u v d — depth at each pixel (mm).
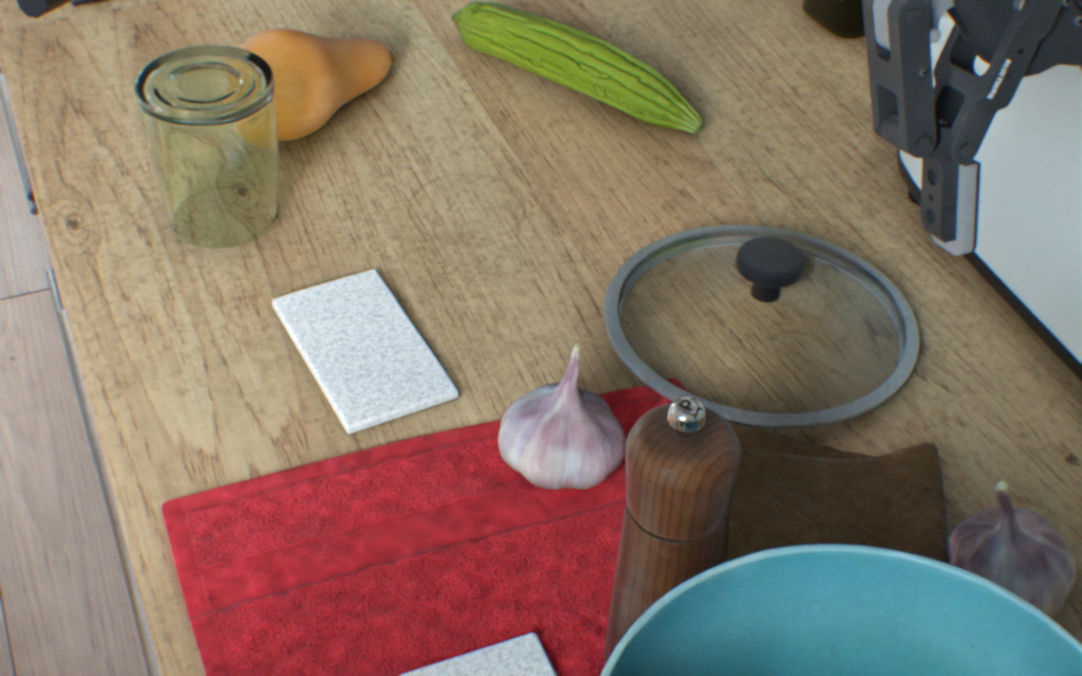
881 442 778
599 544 719
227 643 674
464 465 756
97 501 1984
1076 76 751
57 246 883
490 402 795
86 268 869
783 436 780
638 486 580
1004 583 669
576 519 730
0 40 1046
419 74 1023
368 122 981
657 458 571
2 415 2096
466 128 977
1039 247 809
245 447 768
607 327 818
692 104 1002
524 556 713
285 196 922
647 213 915
